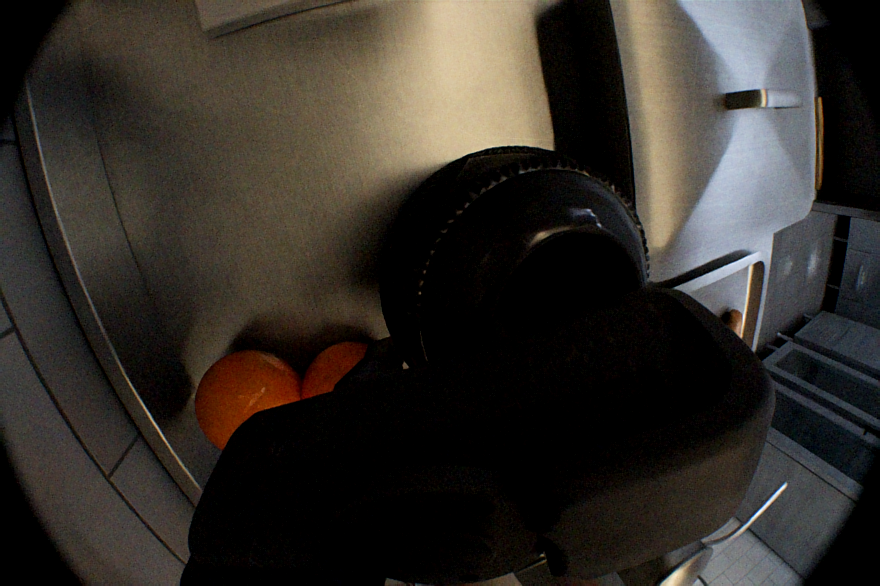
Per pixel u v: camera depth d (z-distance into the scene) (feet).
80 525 0.349
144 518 0.500
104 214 0.565
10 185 0.361
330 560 0.267
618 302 0.371
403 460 0.305
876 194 3.035
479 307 0.464
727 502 0.198
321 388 0.653
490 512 0.230
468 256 0.468
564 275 0.872
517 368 0.346
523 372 0.338
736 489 0.192
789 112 0.774
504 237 0.457
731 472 0.179
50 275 0.444
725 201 0.775
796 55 0.728
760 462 4.554
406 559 0.253
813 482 3.490
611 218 0.490
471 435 0.303
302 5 0.585
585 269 0.833
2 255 0.338
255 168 0.682
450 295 0.479
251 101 0.640
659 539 0.215
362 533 0.248
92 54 0.498
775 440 4.248
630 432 0.218
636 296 0.365
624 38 0.588
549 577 1.517
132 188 0.613
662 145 0.672
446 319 0.489
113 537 0.404
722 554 4.610
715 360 0.230
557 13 0.745
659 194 0.709
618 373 0.286
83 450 0.421
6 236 0.349
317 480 0.318
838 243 7.032
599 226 0.472
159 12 0.521
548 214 0.461
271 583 0.256
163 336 0.700
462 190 0.507
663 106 0.646
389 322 0.607
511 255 0.452
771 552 4.171
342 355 0.694
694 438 0.177
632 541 0.211
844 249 7.303
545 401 0.295
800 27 0.706
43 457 0.333
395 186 0.773
